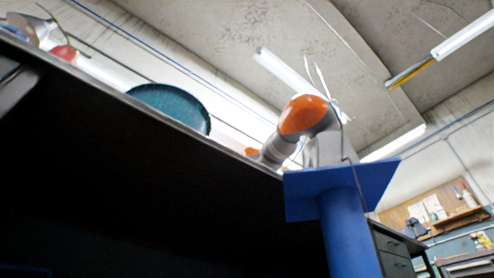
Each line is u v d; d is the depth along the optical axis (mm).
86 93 587
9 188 941
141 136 718
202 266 1584
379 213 3643
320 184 711
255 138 2851
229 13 2651
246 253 1556
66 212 1114
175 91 850
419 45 2929
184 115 848
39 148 747
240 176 883
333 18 2494
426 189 3282
